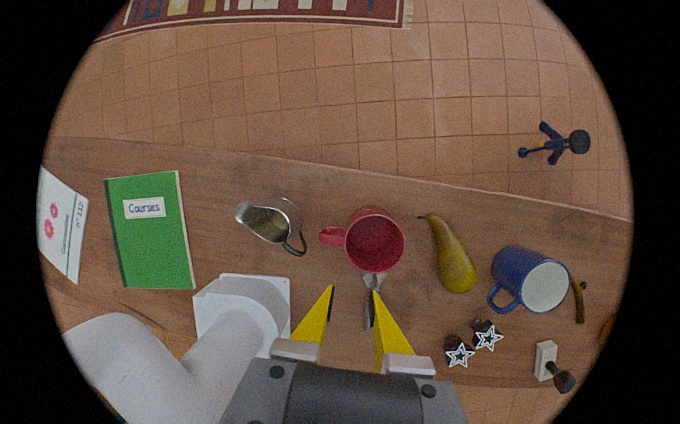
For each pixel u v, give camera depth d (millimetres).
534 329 438
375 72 1297
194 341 1645
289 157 1400
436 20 1227
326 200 429
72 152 453
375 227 426
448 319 447
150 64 1371
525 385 459
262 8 1277
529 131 1279
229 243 455
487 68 1246
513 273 354
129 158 444
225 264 462
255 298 392
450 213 417
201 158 434
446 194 413
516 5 1169
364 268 350
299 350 117
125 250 467
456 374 464
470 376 463
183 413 210
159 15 1315
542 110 1254
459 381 466
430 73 1276
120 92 1411
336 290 454
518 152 1298
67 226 476
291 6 1266
